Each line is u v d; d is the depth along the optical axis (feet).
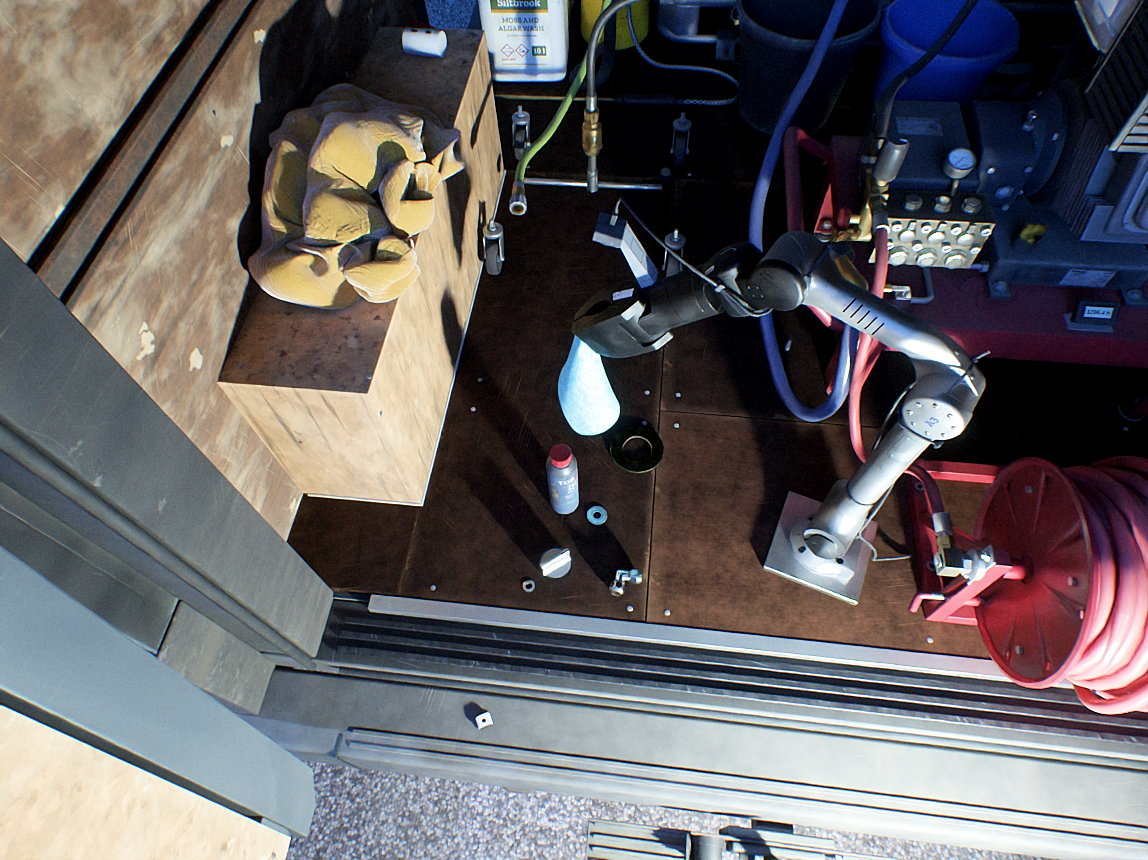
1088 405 4.417
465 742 3.794
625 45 6.527
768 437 4.387
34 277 1.900
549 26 5.931
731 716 3.680
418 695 3.934
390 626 3.910
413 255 3.417
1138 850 3.432
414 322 3.848
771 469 4.271
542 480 4.293
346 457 3.842
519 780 3.721
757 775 3.664
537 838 4.929
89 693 2.057
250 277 3.551
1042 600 3.056
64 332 2.012
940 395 2.562
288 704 3.936
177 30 2.879
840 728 3.628
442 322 4.374
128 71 2.636
